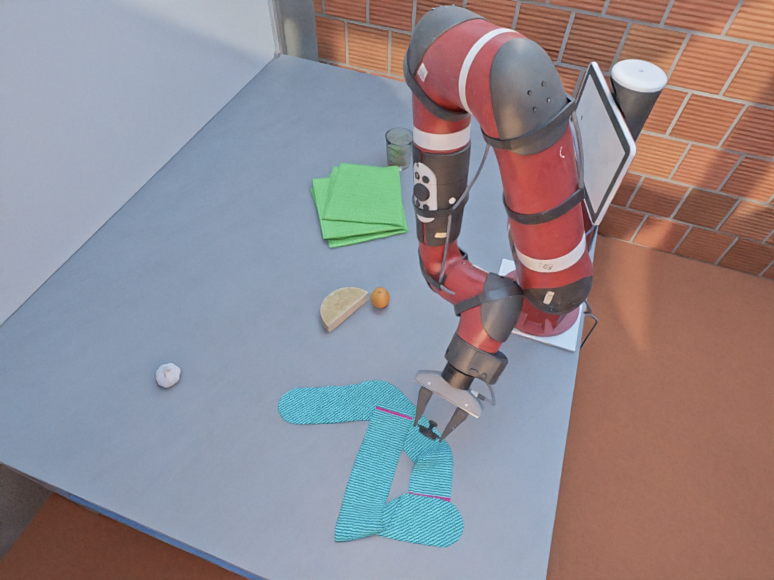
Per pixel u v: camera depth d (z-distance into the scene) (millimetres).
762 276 2406
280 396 1072
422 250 889
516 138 574
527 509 950
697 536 1695
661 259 2466
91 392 1062
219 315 1193
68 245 1270
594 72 857
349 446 1012
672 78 1875
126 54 1268
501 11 1897
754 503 1768
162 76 1406
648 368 2086
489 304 836
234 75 1722
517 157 598
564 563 1630
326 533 912
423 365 1131
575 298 824
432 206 804
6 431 1005
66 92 1141
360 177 1472
